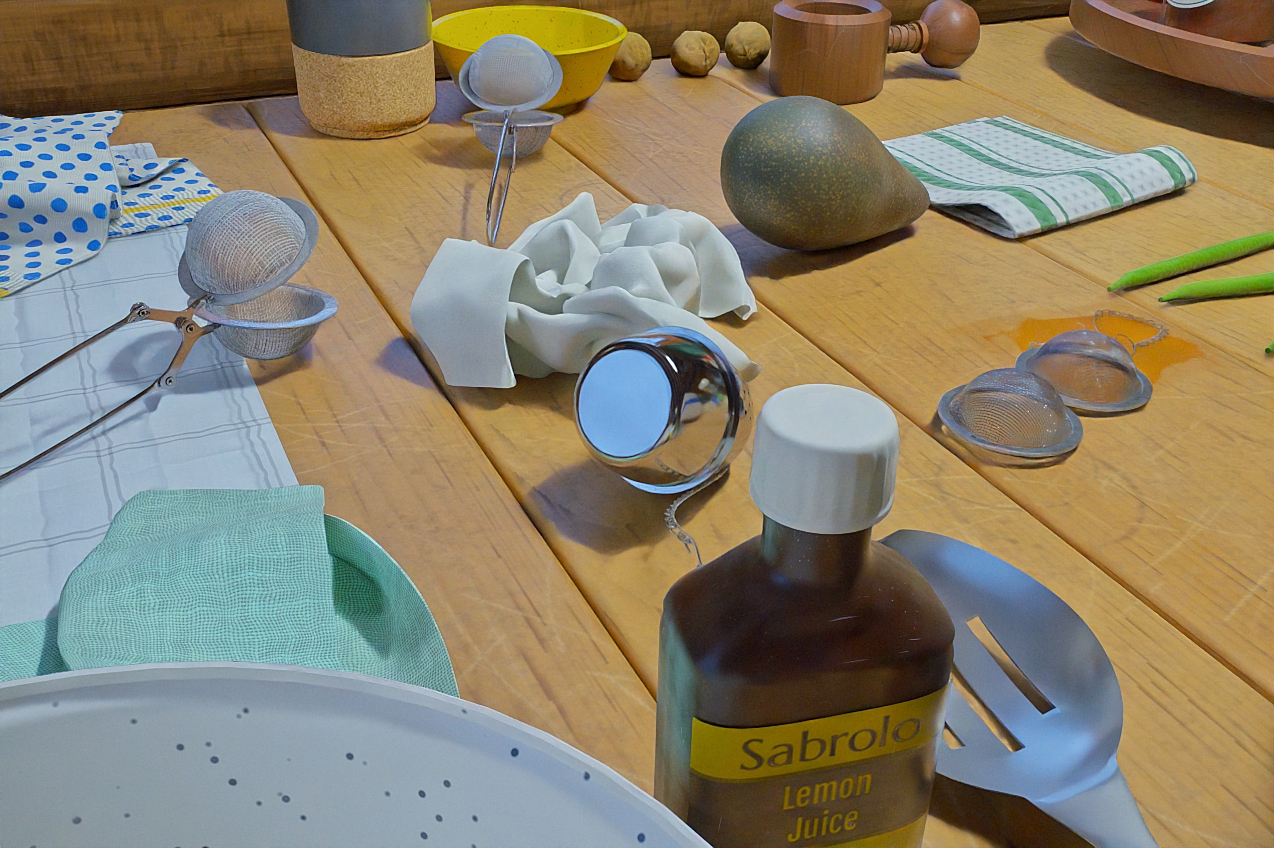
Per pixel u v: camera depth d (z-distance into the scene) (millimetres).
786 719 222
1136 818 282
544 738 194
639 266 455
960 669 344
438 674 327
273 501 401
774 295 555
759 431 212
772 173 550
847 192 558
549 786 193
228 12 1199
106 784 209
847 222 567
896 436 210
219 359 491
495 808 200
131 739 207
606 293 449
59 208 568
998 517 412
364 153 704
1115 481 432
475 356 466
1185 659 354
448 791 203
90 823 210
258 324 465
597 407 392
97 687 206
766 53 866
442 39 773
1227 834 301
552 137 742
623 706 333
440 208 636
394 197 647
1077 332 485
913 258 594
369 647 348
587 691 337
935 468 436
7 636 330
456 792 203
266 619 344
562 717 329
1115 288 558
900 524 407
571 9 813
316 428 450
